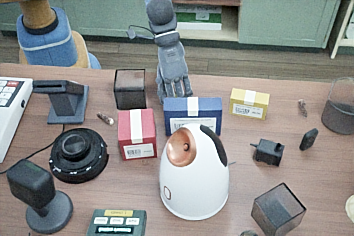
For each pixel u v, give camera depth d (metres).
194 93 1.181
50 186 0.852
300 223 0.945
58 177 1.021
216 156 0.839
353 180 1.006
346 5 2.275
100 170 1.031
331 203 0.972
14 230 0.951
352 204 0.951
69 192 1.005
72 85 1.052
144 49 2.614
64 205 0.965
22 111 1.141
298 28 2.369
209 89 1.188
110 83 1.211
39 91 1.000
